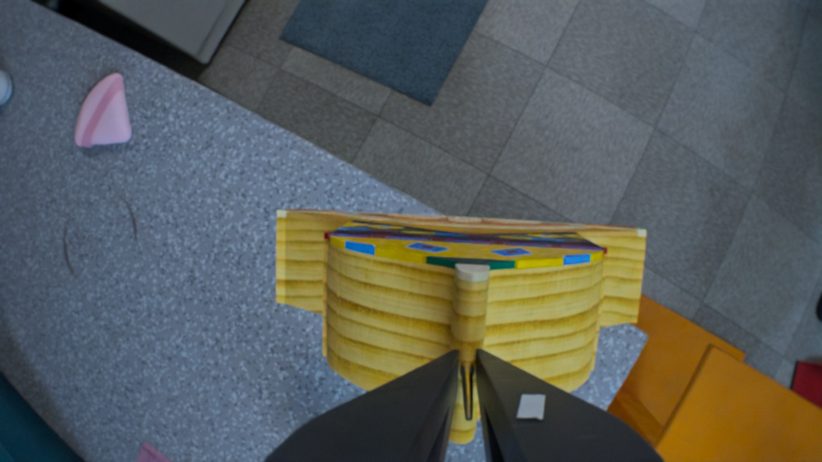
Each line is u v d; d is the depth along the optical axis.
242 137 0.413
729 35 1.150
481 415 0.130
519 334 0.161
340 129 1.347
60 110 0.456
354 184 0.395
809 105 1.100
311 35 1.361
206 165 0.419
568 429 0.081
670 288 1.185
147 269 0.429
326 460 0.074
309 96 1.365
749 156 1.143
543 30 1.251
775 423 0.374
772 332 1.123
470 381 0.127
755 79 1.136
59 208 0.453
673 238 1.185
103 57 0.446
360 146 1.336
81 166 0.448
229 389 0.413
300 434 0.082
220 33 1.367
